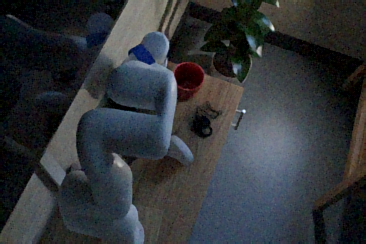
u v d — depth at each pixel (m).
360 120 1.650
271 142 1.970
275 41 2.156
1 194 0.743
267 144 1.965
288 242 1.792
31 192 1.049
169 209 1.299
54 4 0.683
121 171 0.810
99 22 0.898
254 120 2.010
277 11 1.979
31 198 1.062
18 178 0.787
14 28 0.597
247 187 1.877
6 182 0.745
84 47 0.867
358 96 2.095
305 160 1.944
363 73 1.872
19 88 0.671
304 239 1.800
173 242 1.260
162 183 1.330
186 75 1.458
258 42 1.571
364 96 1.697
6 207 0.782
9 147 0.709
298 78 2.117
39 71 0.716
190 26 2.205
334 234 1.816
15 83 0.654
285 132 1.995
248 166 1.917
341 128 2.020
